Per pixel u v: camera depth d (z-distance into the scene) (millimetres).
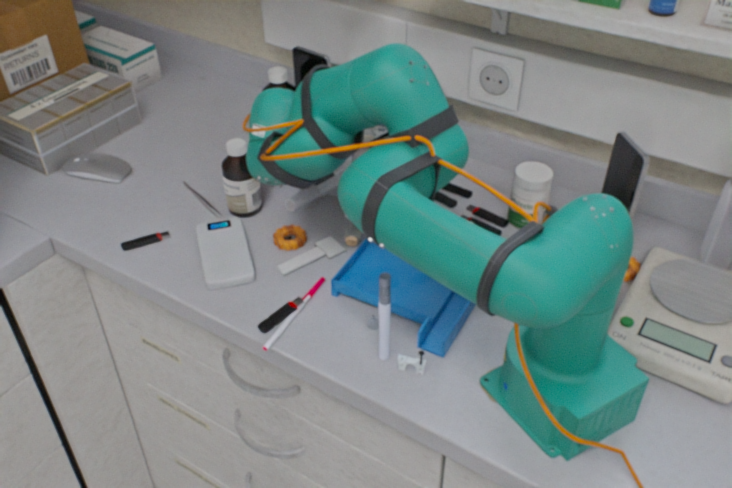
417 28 1160
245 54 1460
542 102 1110
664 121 1025
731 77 996
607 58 1058
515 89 1119
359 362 927
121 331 1260
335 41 1265
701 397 886
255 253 1090
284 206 1178
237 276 1029
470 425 854
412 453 951
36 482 1314
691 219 1119
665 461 820
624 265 723
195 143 1323
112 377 1359
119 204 1184
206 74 1525
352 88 799
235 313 994
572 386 801
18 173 1251
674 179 1116
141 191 1211
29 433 1257
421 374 911
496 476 826
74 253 1111
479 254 660
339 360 929
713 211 1093
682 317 933
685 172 1101
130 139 1333
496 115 1225
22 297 1121
